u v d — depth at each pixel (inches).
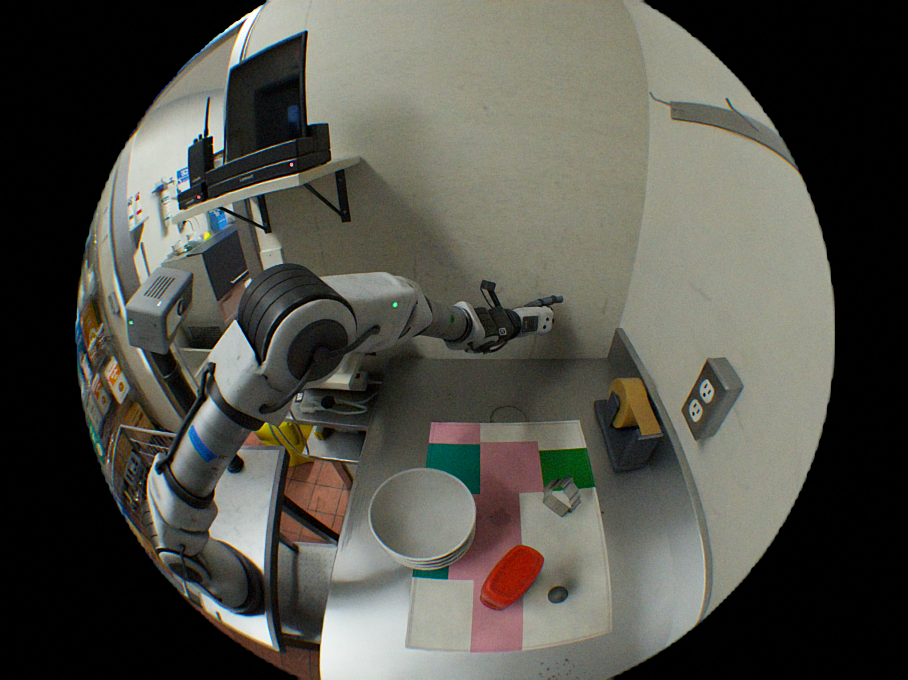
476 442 24.86
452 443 24.86
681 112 13.88
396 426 26.46
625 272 27.80
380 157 23.23
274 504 19.35
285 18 12.80
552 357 34.10
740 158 9.66
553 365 32.10
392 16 15.17
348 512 19.66
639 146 20.75
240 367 9.19
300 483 54.86
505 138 21.95
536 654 10.22
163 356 14.22
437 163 23.47
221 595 8.60
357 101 20.26
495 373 31.54
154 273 13.26
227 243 74.44
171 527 7.09
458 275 29.22
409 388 30.22
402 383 30.79
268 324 9.20
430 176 24.13
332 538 33.95
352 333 11.83
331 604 13.41
